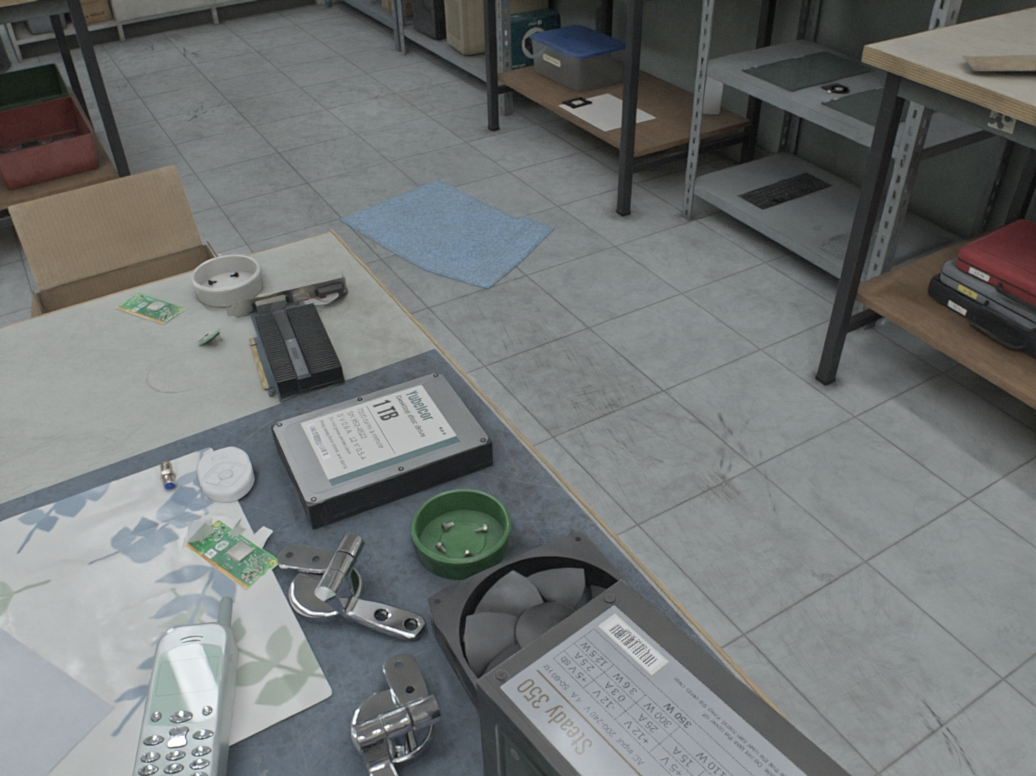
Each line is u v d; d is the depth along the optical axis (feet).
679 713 1.163
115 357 2.673
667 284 7.751
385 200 9.134
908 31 7.357
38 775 1.603
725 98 9.571
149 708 1.635
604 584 1.901
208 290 2.835
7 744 1.652
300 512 2.142
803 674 4.667
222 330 2.775
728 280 7.788
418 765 1.627
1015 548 5.311
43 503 2.177
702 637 1.846
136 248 4.827
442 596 1.834
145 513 2.138
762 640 4.844
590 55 9.413
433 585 1.960
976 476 5.809
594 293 7.655
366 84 11.907
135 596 1.938
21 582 1.969
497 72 10.111
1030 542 5.345
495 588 1.883
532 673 1.216
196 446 2.337
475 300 7.601
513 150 10.068
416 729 1.583
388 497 2.149
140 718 1.701
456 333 7.218
